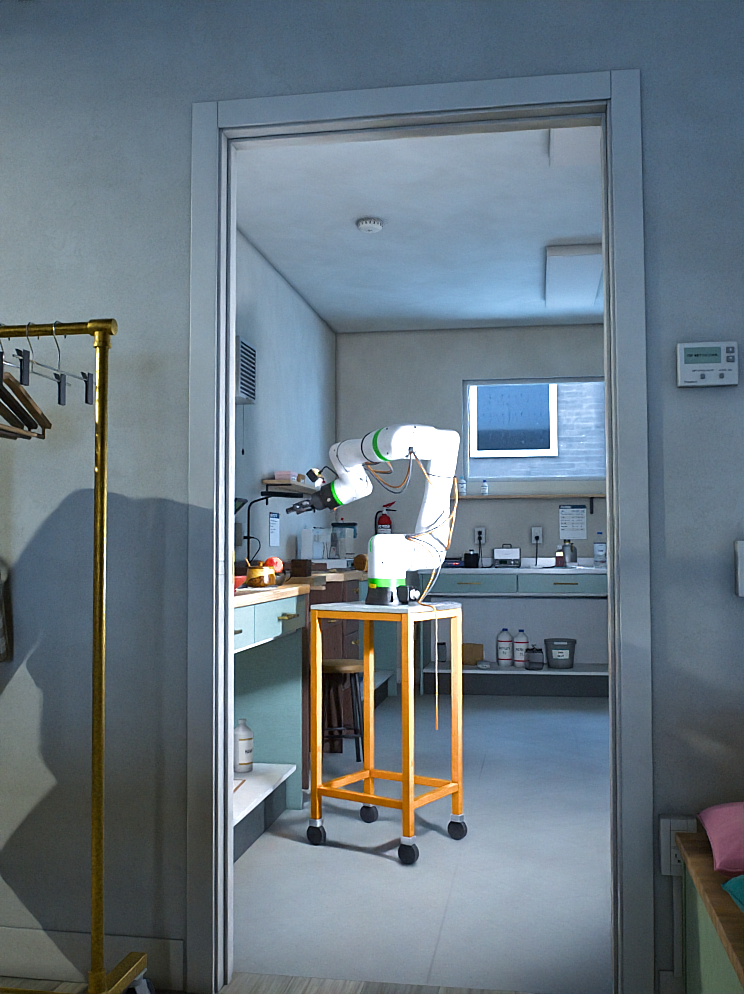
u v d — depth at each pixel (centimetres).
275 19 238.9
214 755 231.8
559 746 516.2
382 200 481.4
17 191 247.9
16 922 238.2
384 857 331.4
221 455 237.1
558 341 751.8
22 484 243.6
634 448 218.9
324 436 734.9
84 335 242.9
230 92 239.8
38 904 237.5
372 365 774.5
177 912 231.7
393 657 695.4
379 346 774.3
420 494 763.2
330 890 299.3
